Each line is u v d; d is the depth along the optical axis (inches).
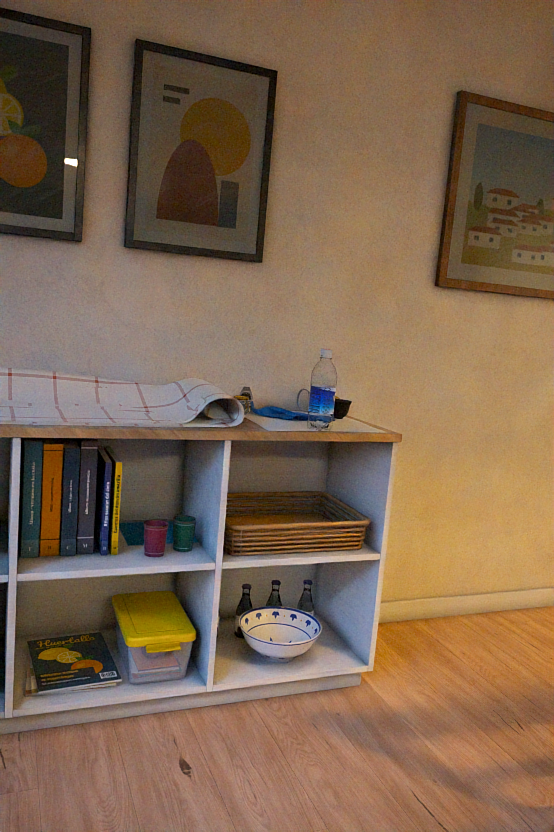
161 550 70.90
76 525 68.81
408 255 91.22
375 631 79.23
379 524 78.18
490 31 90.23
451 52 88.67
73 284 76.47
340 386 90.72
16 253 73.84
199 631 75.48
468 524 102.29
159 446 82.20
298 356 87.82
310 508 88.75
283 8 79.93
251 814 58.65
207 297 82.25
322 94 83.33
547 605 110.22
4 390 70.70
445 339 95.49
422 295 93.00
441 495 99.61
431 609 101.76
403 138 88.19
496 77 91.67
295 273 85.83
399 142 88.07
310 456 89.82
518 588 107.99
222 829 56.66
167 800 59.48
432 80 88.34
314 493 88.80
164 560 70.04
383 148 87.40
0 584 78.06
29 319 75.40
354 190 86.89
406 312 92.53
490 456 101.71
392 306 91.60
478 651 92.43
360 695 78.97
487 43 90.35
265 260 84.13
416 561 99.91
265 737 69.57
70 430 62.70
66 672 71.57
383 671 84.92
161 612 76.41
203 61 76.67
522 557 107.24
